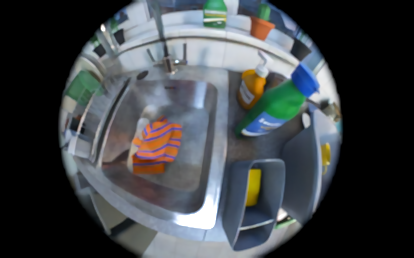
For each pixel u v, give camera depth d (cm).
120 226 23.0
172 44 26.0
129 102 34.4
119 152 30.6
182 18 22.0
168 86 35.2
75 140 11.9
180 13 20.1
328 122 9.7
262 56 13.7
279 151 22.0
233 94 29.3
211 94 35.0
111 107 28.0
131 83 32.9
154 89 37.5
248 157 21.9
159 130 36.8
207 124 42.7
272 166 14.9
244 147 22.9
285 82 8.0
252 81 19.5
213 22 17.8
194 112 45.0
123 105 31.2
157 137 35.0
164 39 19.6
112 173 23.4
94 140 22.9
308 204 5.4
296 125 25.2
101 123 25.6
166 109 45.9
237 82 31.7
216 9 13.0
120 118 30.6
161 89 37.2
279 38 19.4
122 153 32.4
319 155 6.9
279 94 8.7
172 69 30.9
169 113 45.0
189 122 43.1
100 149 21.7
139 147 36.9
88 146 18.0
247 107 25.7
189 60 33.1
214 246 58.8
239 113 26.6
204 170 29.4
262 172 18.0
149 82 33.6
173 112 45.2
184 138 40.4
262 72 15.9
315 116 9.8
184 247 57.7
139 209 15.9
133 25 20.8
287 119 10.9
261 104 11.7
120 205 15.6
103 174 18.8
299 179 11.2
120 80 34.8
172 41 24.7
